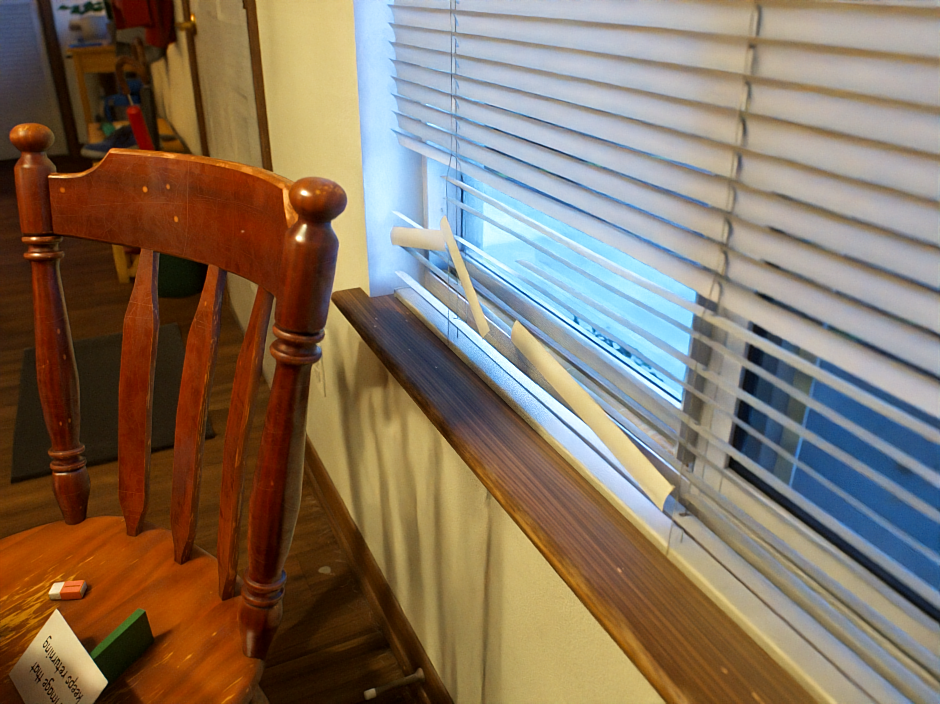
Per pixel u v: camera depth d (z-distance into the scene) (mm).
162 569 865
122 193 836
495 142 767
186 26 2180
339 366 1348
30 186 830
